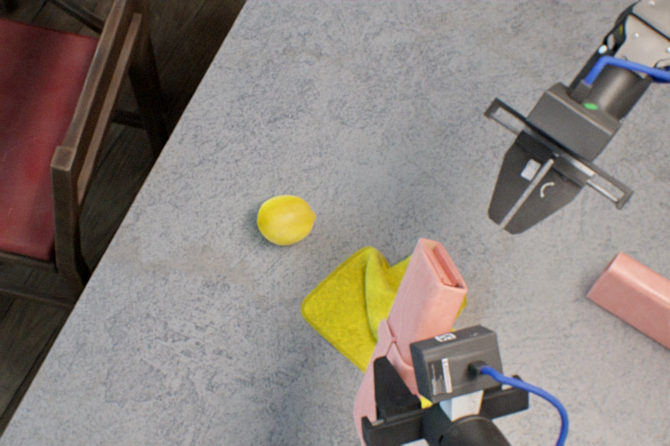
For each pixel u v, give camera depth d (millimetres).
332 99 1518
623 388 1352
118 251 1441
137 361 1383
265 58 1546
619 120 1047
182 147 1497
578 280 1407
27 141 1844
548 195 1063
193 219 1455
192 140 1500
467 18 1562
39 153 1834
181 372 1376
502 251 1425
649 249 1420
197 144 1498
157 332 1397
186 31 2447
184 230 1450
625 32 1022
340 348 1379
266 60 1545
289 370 1373
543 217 1064
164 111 2363
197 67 2402
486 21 1559
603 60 972
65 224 1601
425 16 1565
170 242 1444
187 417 1354
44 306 2202
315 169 1478
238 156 1489
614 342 1375
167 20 2451
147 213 1461
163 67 2413
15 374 2150
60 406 1364
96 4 2472
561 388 1354
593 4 1564
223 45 1556
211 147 1495
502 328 1386
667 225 1432
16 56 1908
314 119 1507
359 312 1397
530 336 1381
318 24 1565
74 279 1818
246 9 1578
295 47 1552
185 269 1429
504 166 1076
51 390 1372
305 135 1498
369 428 1002
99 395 1368
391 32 1556
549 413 1343
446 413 986
